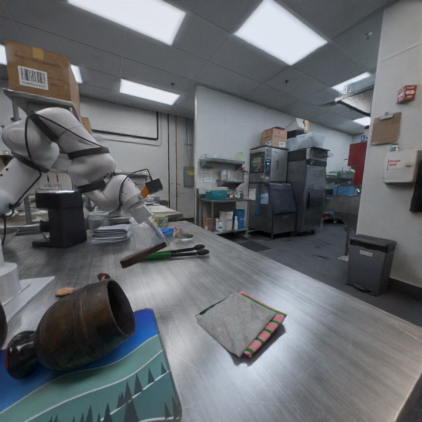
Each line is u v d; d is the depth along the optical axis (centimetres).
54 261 70.7
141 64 293.9
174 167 527.1
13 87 107.9
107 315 27.6
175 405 24.8
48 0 194.0
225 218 365.4
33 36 241.8
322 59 277.9
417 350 33.9
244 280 58.4
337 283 217.6
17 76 108.1
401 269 196.3
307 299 48.9
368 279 199.3
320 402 25.5
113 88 369.7
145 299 48.0
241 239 393.1
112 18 213.4
